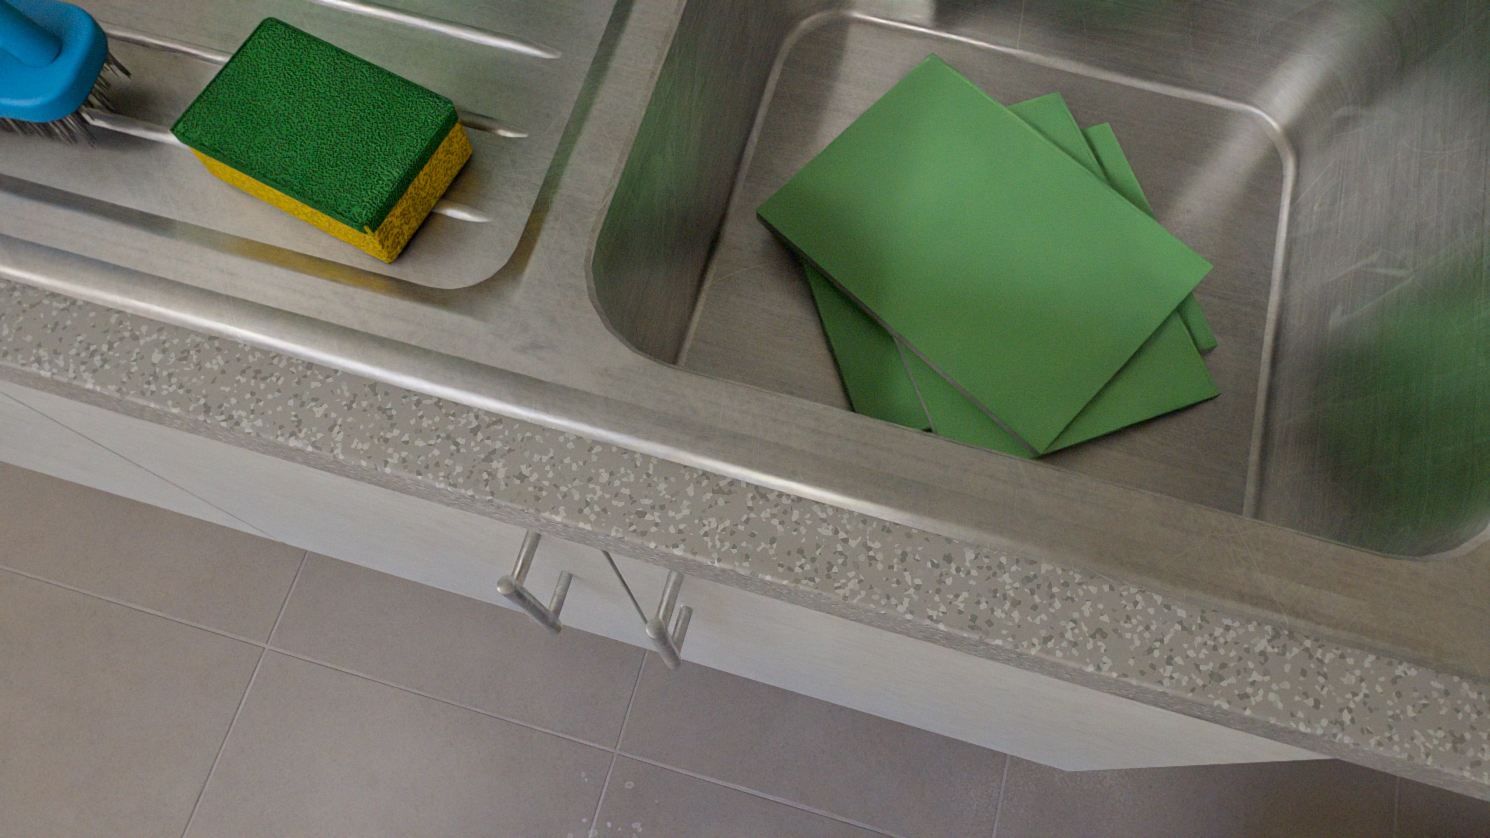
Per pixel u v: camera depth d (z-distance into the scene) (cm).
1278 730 38.4
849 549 39.3
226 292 42.5
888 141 65.9
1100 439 62.1
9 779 121.5
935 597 38.7
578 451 40.6
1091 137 68.2
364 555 104.2
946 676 71.6
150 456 80.6
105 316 42.4
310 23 48.0
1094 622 38.5
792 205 64.2
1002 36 70.8
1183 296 62.3
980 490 39.9
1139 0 65.2
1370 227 56.7
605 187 44.4
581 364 41.6
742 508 39.8
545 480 40.2
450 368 41.3
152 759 122.4
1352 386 53.9
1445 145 51.7
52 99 41.9
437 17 48.2
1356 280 56.5
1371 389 52.0
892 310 61.8
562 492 40.0
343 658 126.6
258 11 48.2
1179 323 62.7
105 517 132.3
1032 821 120.8
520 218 44.6
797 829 120.3
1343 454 52.9
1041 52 71.1
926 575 39.0
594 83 46.4
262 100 42.2
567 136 45.7
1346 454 52.6
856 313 63.7
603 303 45.3
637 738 123.7
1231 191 68.0
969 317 61.7
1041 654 38.1
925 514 39.4
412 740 123.4
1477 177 48.3
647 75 46.4
